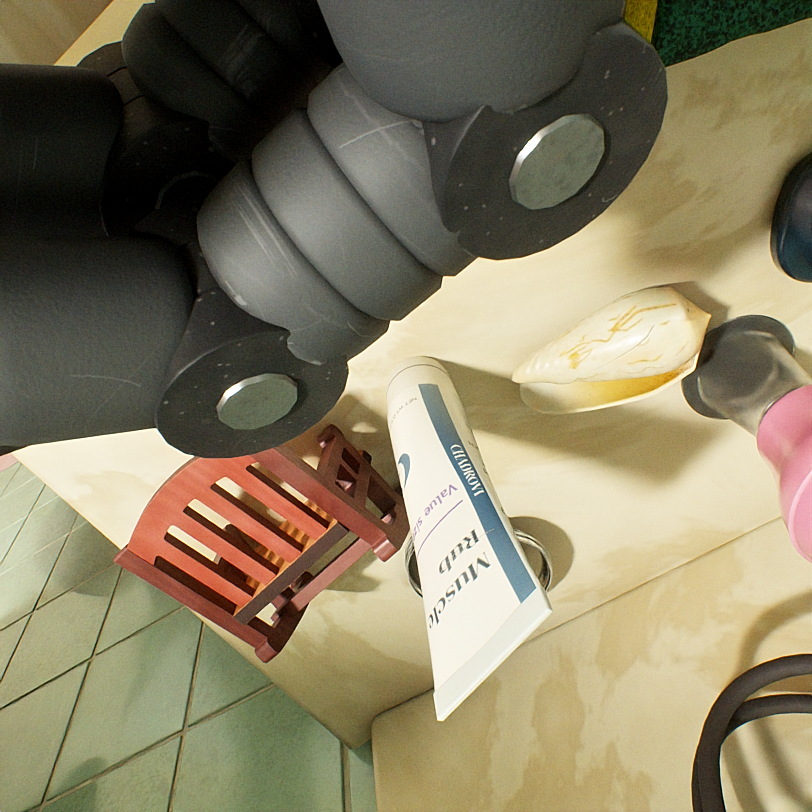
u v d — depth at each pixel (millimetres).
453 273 68
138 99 72
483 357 235
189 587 219
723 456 269
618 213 215
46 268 58
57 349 57
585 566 291
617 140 60
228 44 68
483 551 152
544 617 131
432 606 159
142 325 60
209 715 405
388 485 241
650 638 278
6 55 176
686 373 220
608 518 279
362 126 57
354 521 211
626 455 264
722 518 286
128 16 141
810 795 213
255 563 216
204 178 75
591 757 256
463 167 55
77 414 60
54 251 60
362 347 71
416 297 67
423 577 168
